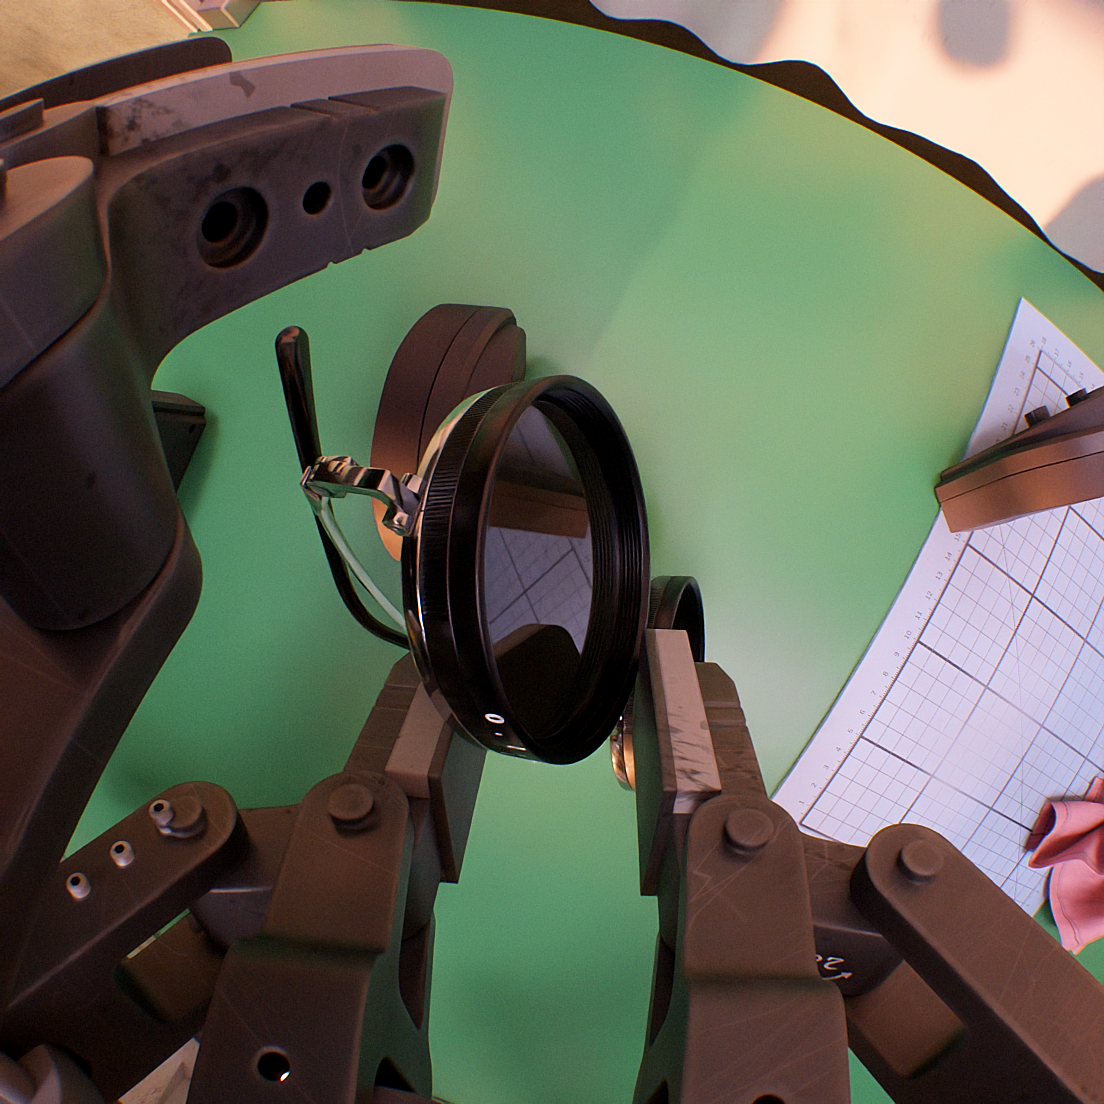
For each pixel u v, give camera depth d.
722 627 0.244
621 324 0.239
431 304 0.247
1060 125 0.143
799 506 0.237
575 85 0.230
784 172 0.224
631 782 0.123
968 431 0.224
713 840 0.054
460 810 0.074
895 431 0.229
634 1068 0.269
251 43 0.246
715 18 0.196
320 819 0.054
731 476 0.239
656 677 0.081
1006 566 0.224
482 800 0.263
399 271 0.248
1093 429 0.134
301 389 0.082
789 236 0.227
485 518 0.059
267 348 0.258
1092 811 0.209
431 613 0.061
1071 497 0.144
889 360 0.227
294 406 0.082
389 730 0.075
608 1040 0.269
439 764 0.064
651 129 0.229
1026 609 0.224
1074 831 0.214
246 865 0.052
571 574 0.089
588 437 0.093
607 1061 0.271
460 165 0.240
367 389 0.254
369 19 0.237
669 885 0.060
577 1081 0.275
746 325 0.233
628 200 0.234
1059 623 0.222
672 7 0.209
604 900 0.261
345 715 0.267
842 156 0.219
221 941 0.053
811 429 0.234
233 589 0.269
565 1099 0.277
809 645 0.241
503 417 0.064
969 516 0.205
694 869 0.050
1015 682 0.227
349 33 0.239
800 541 0.238
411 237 0.246
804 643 0.241
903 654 0.233
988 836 0.233
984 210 0.212
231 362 0.261
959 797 0.234
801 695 0.243
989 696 0.229
